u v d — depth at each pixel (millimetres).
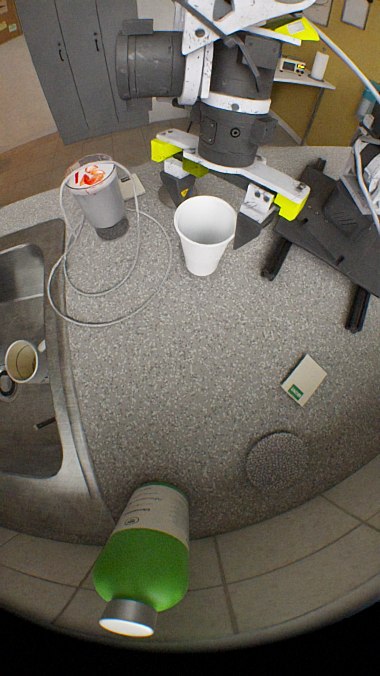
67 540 133
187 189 253
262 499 178
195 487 192
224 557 107
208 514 171
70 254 342
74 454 206
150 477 199
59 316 291
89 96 1631
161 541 86
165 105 1953
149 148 1895
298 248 342
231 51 112
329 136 1548
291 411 233
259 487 179
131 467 205
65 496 173
